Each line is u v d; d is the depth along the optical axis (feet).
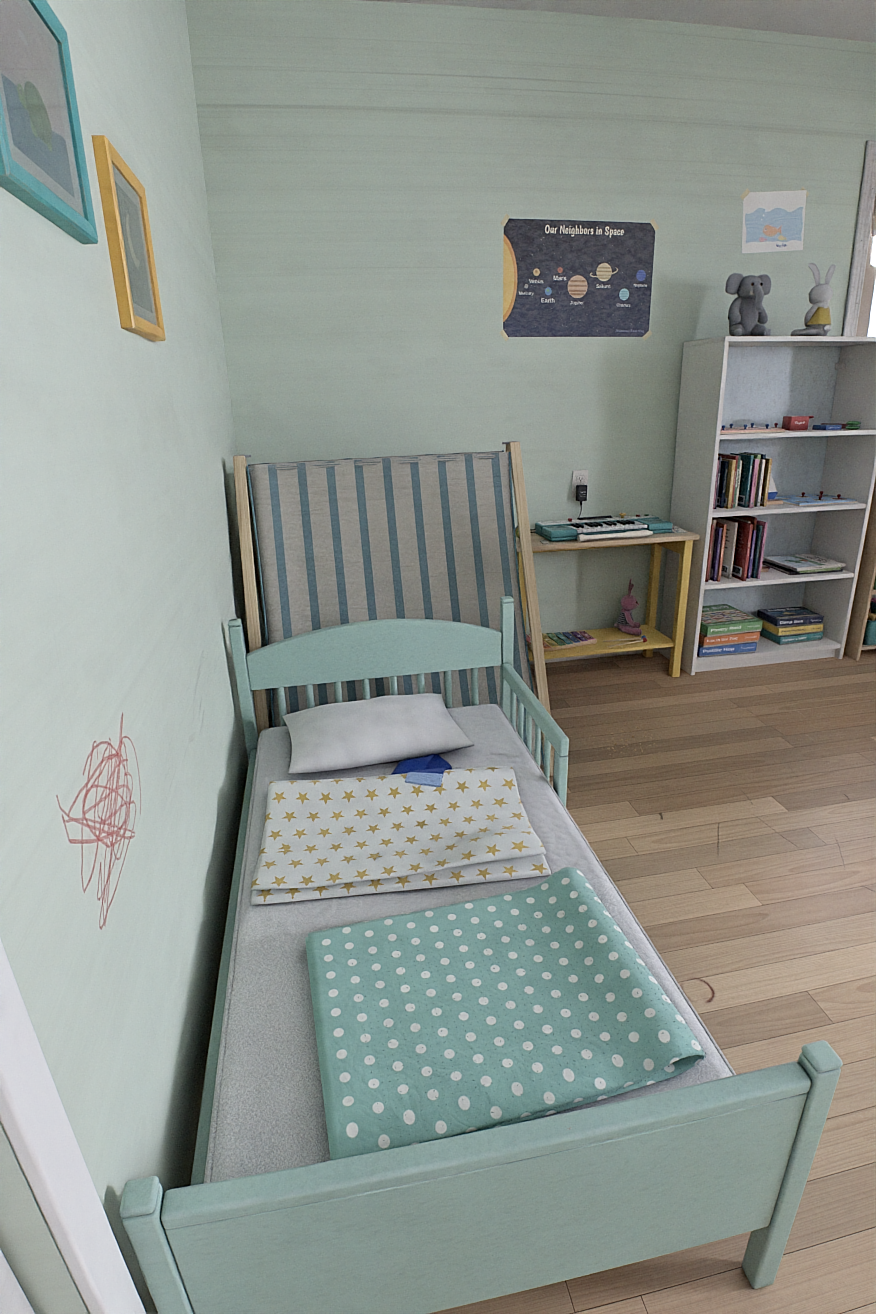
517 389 8.811
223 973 3.783
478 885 4.068
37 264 2.317
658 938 5.012
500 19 7.341
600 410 9.097
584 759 7.520
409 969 3.375
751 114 8.126
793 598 10.576
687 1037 2.877
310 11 7.018
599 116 7.858
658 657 10.283
